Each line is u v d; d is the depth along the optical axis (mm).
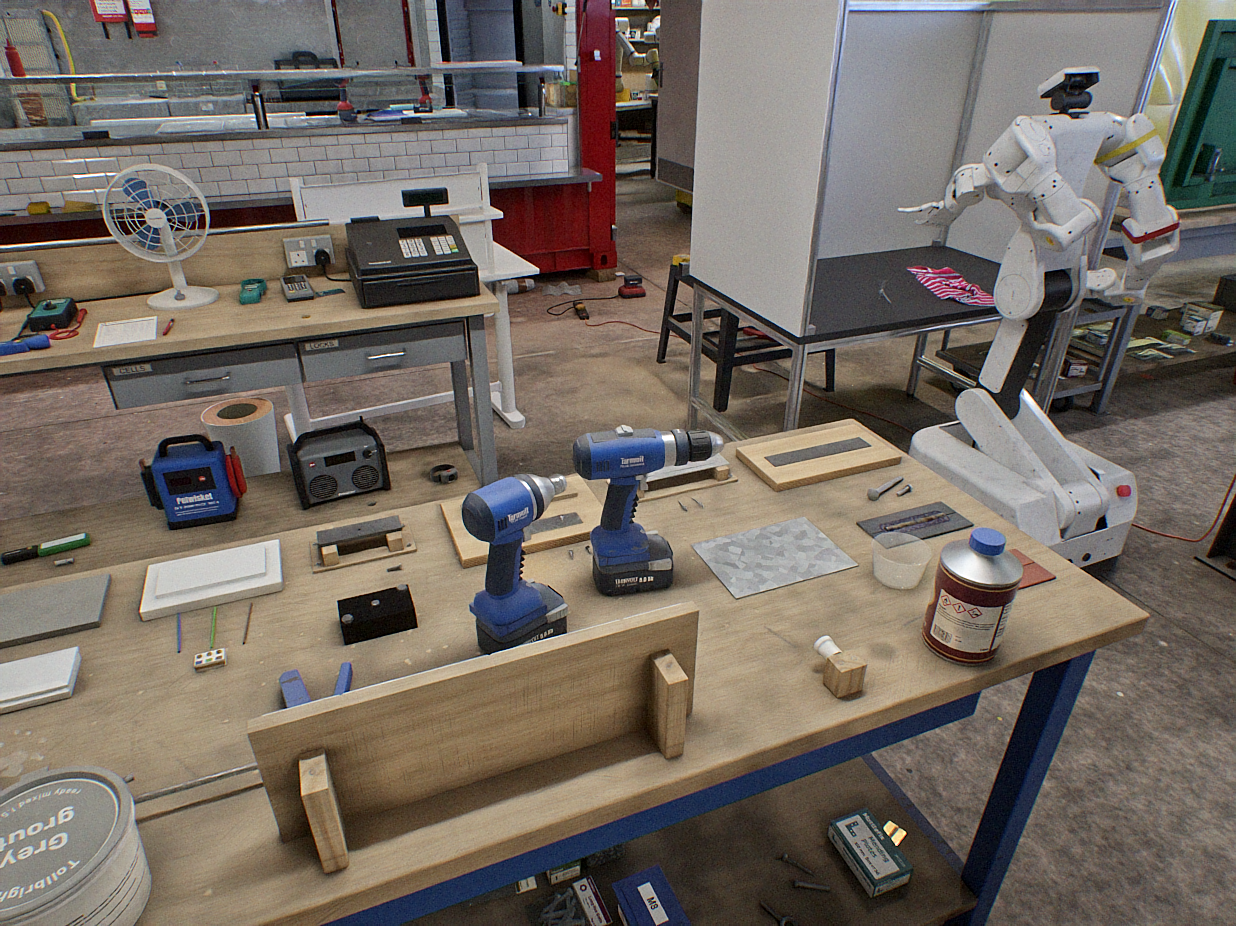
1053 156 2102
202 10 6010
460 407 3009
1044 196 2113
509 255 3549
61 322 2195
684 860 1540
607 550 1139
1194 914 1666
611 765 910
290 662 1058
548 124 4989
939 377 4157
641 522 1349
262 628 1117
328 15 6317
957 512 1373
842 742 1136
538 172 5083
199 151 4348
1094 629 1110
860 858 1494
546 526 1304
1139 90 2636
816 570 1227
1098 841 1814
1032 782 1320
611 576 1158
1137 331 4122
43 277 2369
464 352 2507
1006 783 1348
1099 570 2598
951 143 3376
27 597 1160
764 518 1359
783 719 969
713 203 2911
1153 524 2947
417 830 838
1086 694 2208
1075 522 2428
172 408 3855
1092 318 3389
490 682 829
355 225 2499
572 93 5221
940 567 1030
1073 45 2849
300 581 1210
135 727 961
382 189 2940
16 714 980
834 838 1561
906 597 1172
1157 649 2364
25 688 990
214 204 4342
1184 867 1758
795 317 2557
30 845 704
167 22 5965
